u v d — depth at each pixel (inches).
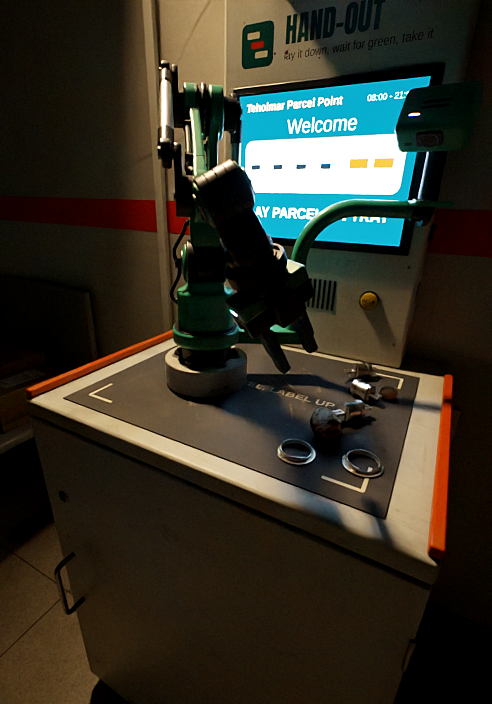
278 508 15.84
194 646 23.47
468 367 30.11
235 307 13.24
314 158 26.50
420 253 25.64
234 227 11.72
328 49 24.16
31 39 39.55
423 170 21.47
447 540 36.25
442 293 29.19
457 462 33.17
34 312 53.26
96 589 27.67
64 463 23.45
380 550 14.04
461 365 30.31
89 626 30.88
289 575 16.95
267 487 16.40
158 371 27.16
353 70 23.90
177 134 35.28
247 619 19.71
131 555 23.36
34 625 40.25
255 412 22.20
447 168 26.36
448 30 21.15
